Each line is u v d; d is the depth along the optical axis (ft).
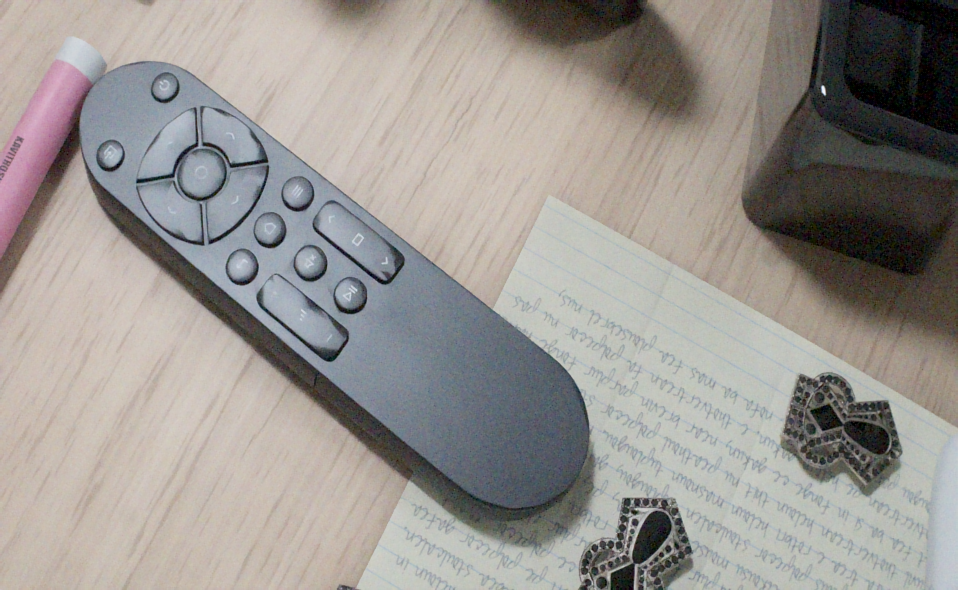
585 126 1.283
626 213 1.255
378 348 1.150
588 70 1.302
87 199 1.240
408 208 1.249
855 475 1.177
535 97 1.290
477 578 1.137
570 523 1.155
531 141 1.275
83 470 1.157
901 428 1.192
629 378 1.199
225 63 1.291
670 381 1.199
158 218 1.179
